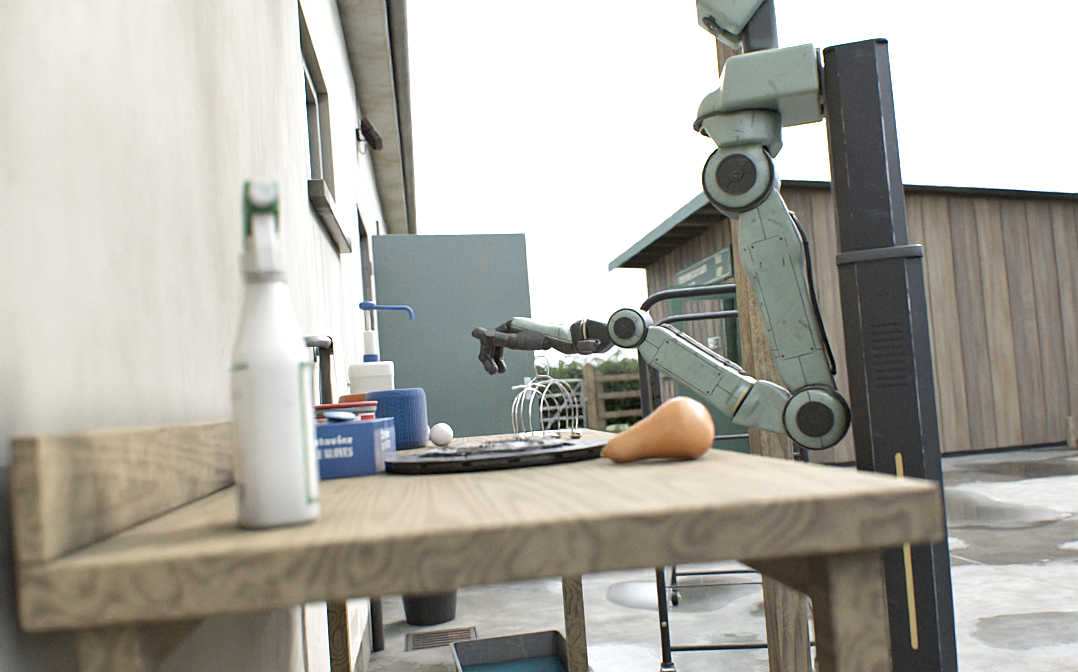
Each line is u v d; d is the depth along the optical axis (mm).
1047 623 3384
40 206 709
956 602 3826
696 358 1572
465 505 734
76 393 760
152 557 586
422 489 901
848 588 665
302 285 2326
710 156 1553
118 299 887
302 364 698
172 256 1098
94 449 677
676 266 13256
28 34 698
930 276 9863
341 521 694
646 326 1602
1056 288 10052
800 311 1512
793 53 1462
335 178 3621
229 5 1580
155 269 1022
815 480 727
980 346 9899
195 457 974
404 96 6136
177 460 903
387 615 4411
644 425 1012
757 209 1532
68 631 703
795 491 667
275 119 2058
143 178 998
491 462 1053
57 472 605
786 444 2563
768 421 1527
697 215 11204
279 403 682
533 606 4357
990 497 6712
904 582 1367
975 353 9876
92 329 809
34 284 688
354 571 599
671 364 1587
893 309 1381
